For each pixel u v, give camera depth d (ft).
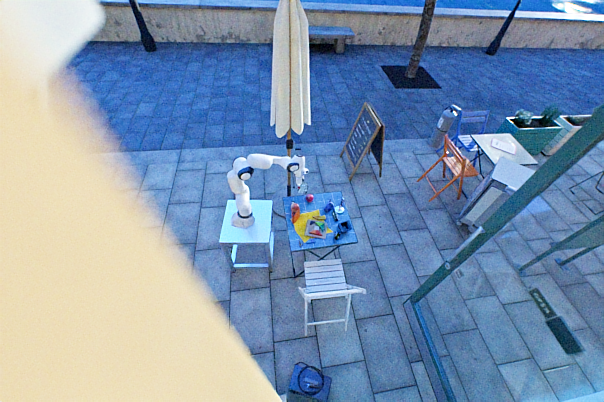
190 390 0.459
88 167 0.247
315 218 8.055
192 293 0.513
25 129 0.185
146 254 0.344
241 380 0.973
